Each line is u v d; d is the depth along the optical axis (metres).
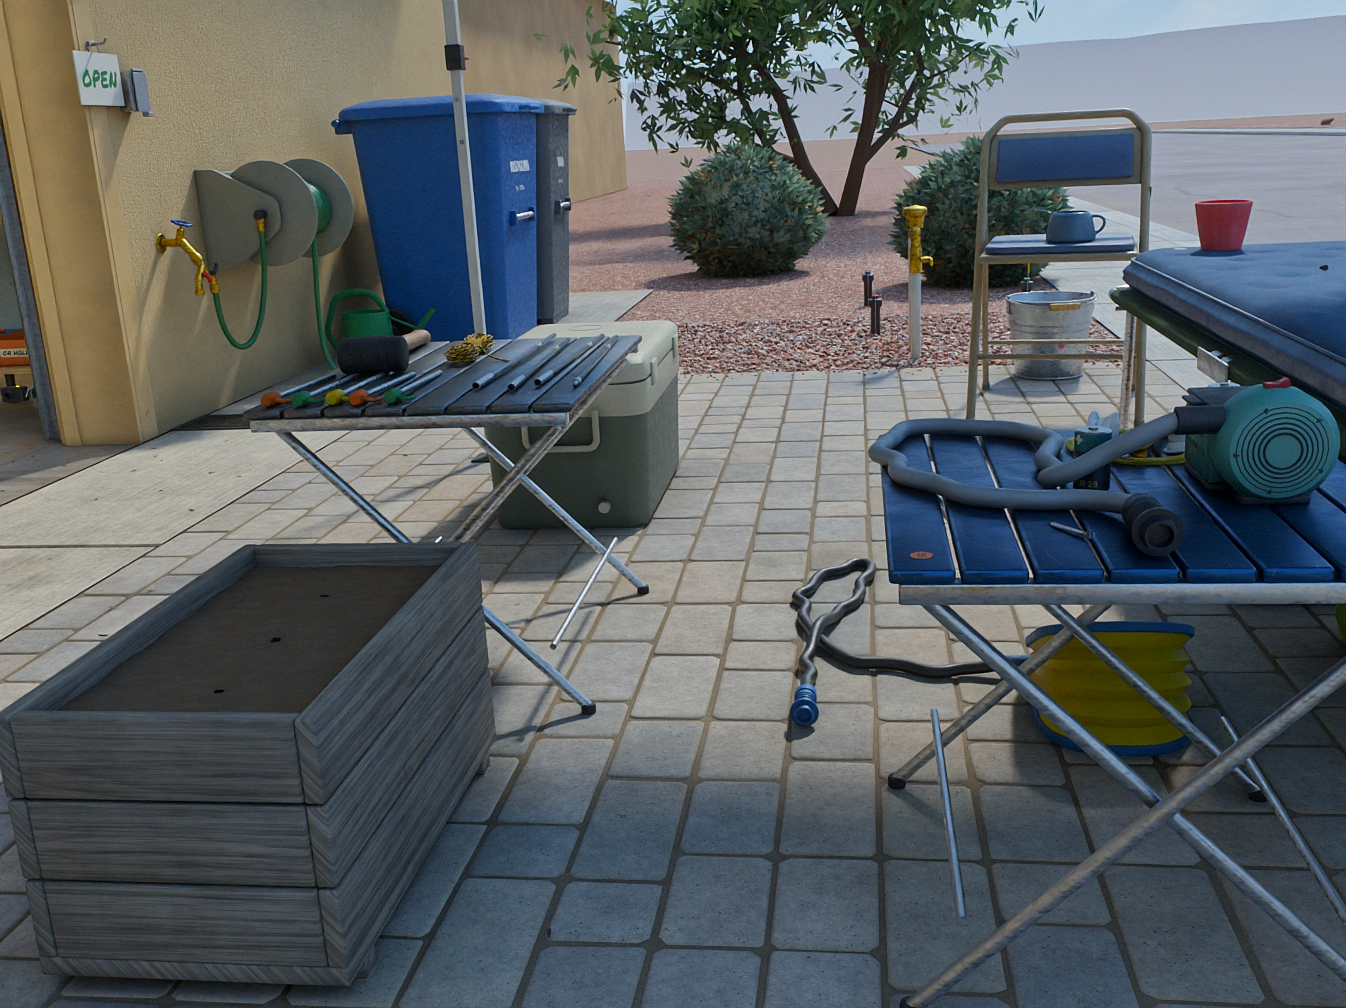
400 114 4.909
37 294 3.778
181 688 1.331
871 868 1.440
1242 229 2.630
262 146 4.699
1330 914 1.315
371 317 4.902
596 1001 1.243
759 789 1.627
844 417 3.705
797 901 1.387
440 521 2.895
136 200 3.871
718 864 1.466
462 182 3.246
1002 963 1.270
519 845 1.528
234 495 3.207
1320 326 1.732
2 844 1.595
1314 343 1.691
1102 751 1.115
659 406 2.878
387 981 1.290
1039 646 1.793
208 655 1.417
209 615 1.543
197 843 1.228
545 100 5.625
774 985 1.252
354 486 3.232
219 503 3.139
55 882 1.265
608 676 1.998
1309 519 1.128
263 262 4.225
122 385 3.825
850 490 2.957
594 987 1.264
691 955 1.305
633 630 2.182
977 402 3.810
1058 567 1.042
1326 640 1.985
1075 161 3.599
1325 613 2.097
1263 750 1.658
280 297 4.828
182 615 1.535
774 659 2.027
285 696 1.298
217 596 1.603
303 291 5.029
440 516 2.926
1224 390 1.268
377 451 3.600
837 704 1.863
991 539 1.121
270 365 4.737
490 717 1.735
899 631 2.114
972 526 1.160
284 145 4.880
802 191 7.457
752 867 1.456
